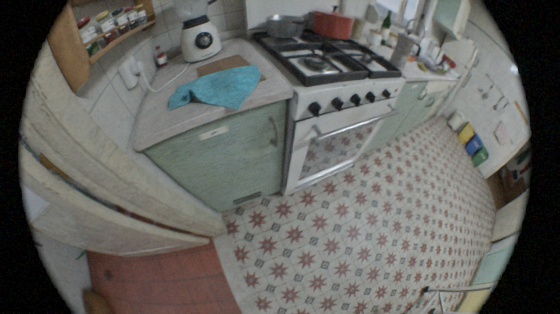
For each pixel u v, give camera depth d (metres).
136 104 0.351
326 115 0.488
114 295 0.459
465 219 0.789
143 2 0.251
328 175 1.014
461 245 0.640
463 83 1.140
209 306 0.665
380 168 1.249
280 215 1.063
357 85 0.427
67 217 0.124
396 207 1.038
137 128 0.318
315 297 0.727
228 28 0.621
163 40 0.508
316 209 1.081
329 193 1.144
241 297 0.729
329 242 0.944
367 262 0.829
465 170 1.157
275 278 0.818
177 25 0.485
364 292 0.698
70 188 0.125
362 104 0.537
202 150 0.451
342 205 1.088
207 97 0.351
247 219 1.046
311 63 0.456
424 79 0.576
